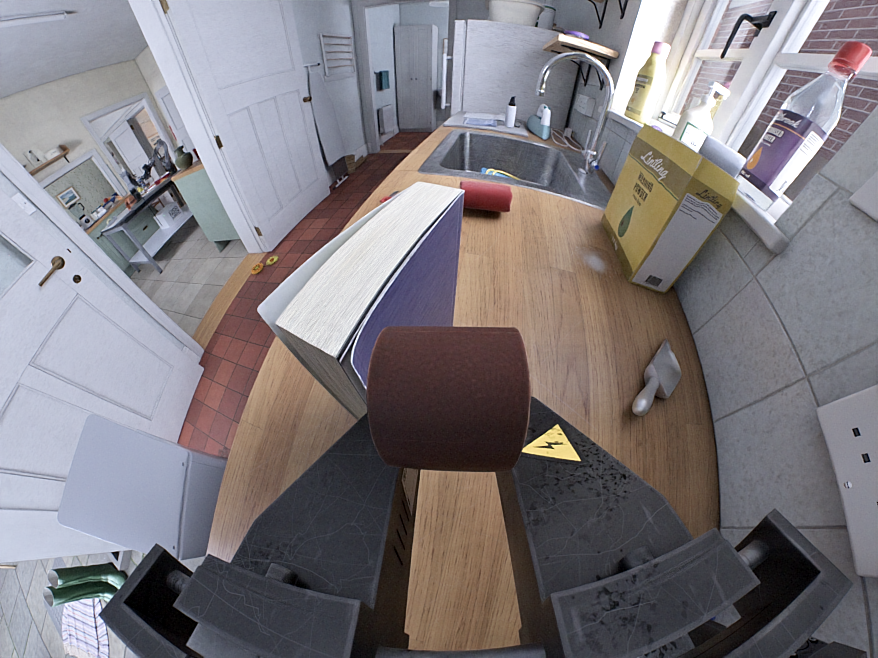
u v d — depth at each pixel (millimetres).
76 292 339
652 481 201
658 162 228
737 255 197
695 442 217
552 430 68
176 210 1885
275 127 1182
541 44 612
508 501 60
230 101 743
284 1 526
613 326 304
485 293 321
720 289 237
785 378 121
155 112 1309
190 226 2220
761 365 158
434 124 3419
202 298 1497
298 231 1855
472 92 926
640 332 301
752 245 167
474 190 369
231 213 1359
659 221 253
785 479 94
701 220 211
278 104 1071
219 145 875
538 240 386
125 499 233
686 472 199
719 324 239
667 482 197
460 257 354
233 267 1664
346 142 2272
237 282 1564
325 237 1786
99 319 462
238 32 484
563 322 303
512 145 752
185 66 408
